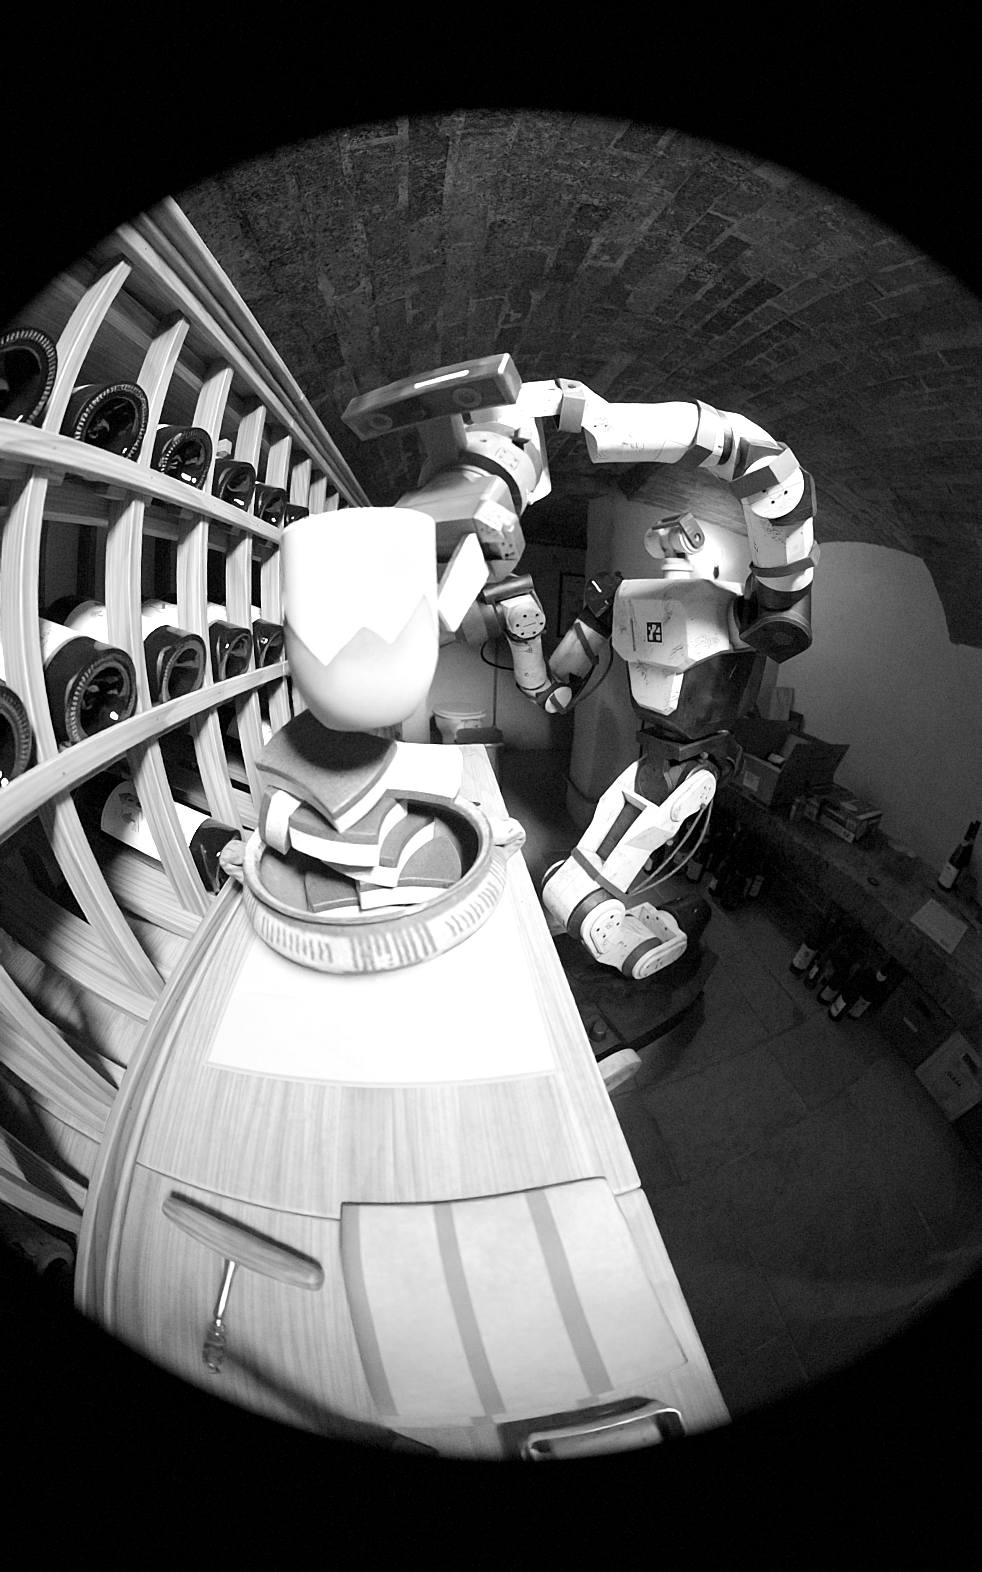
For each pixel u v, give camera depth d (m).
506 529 0.196
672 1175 0.571
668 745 0.729
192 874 0.271
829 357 0.259
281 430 0.339
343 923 0.210
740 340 0.343
